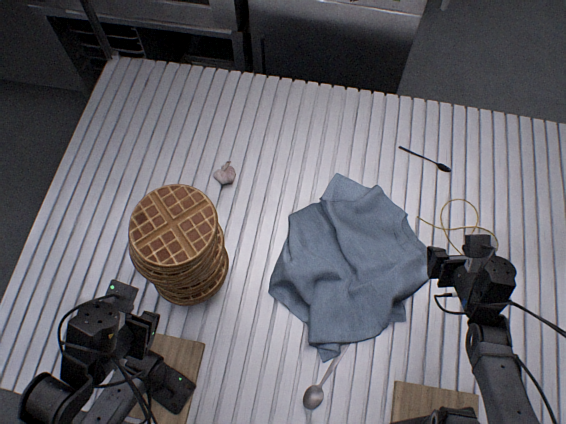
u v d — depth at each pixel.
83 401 0.615
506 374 0.670
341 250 1.117
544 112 2.170
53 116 2.175
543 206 1.169
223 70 1.361
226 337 1.037
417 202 1.189
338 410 0.971
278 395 0.985
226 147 1.248
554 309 1.068
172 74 1.357
